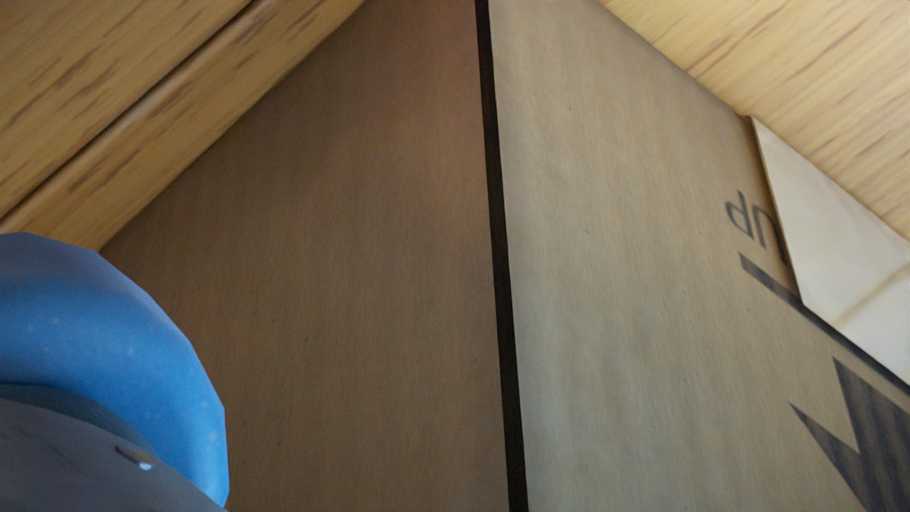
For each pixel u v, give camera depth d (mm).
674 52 349
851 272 336
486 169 265
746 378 278
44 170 356
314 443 254
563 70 305
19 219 363
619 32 336
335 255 284
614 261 271
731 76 352
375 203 284
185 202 344
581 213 274
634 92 322
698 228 303
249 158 334
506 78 287
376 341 258
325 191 301
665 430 248
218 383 288
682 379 262
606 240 274
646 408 248
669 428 249
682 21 345
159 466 96
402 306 259
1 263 115
